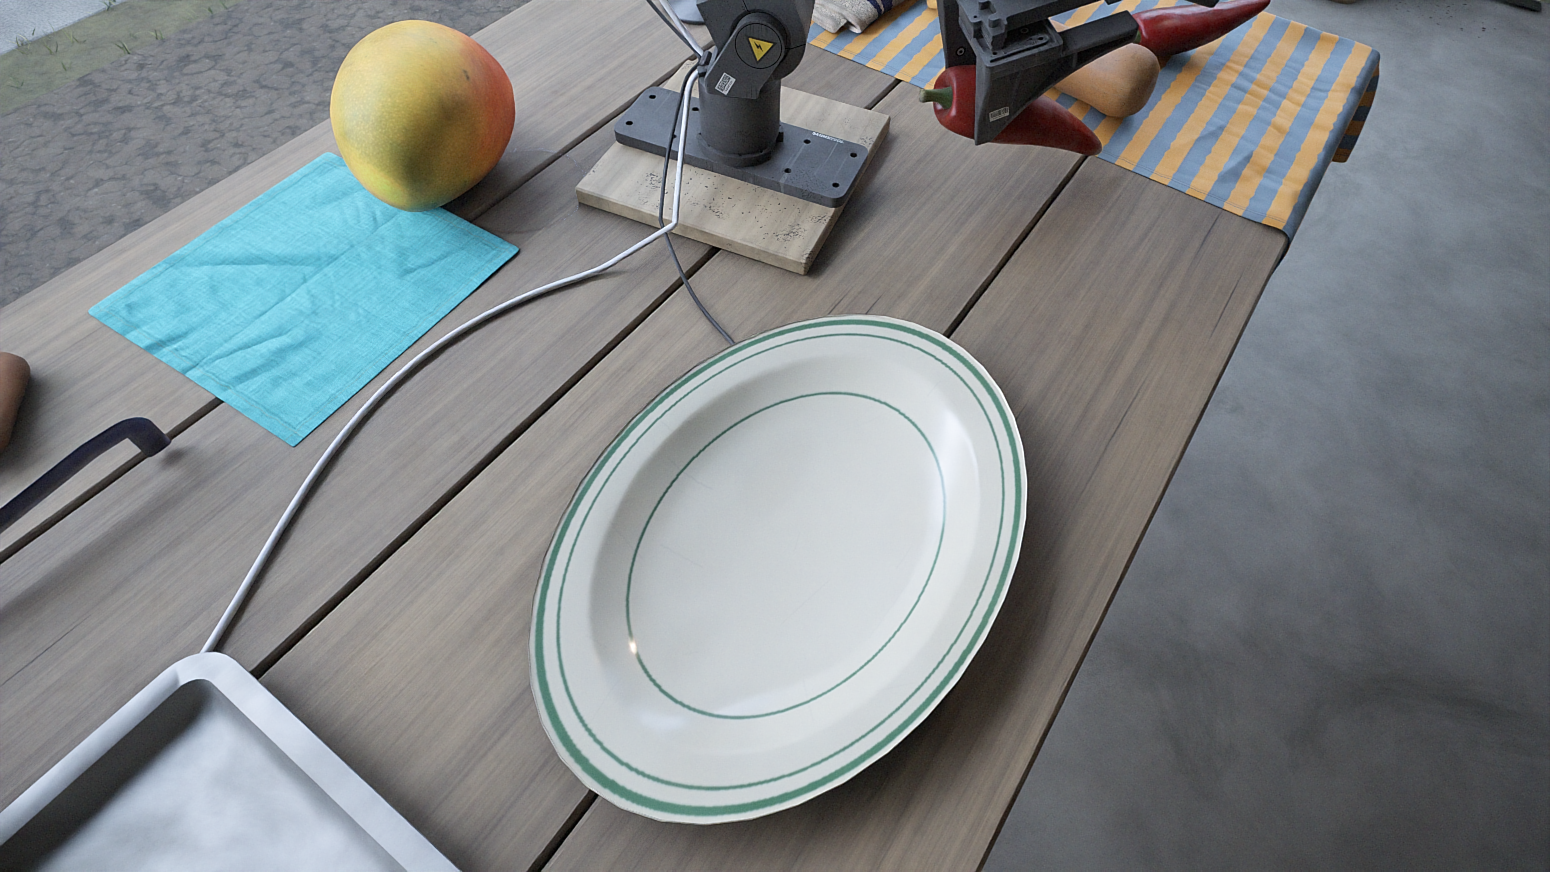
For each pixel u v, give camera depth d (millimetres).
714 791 373
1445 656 1234
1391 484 1407
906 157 681
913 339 531
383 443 506
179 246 598
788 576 456
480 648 435
